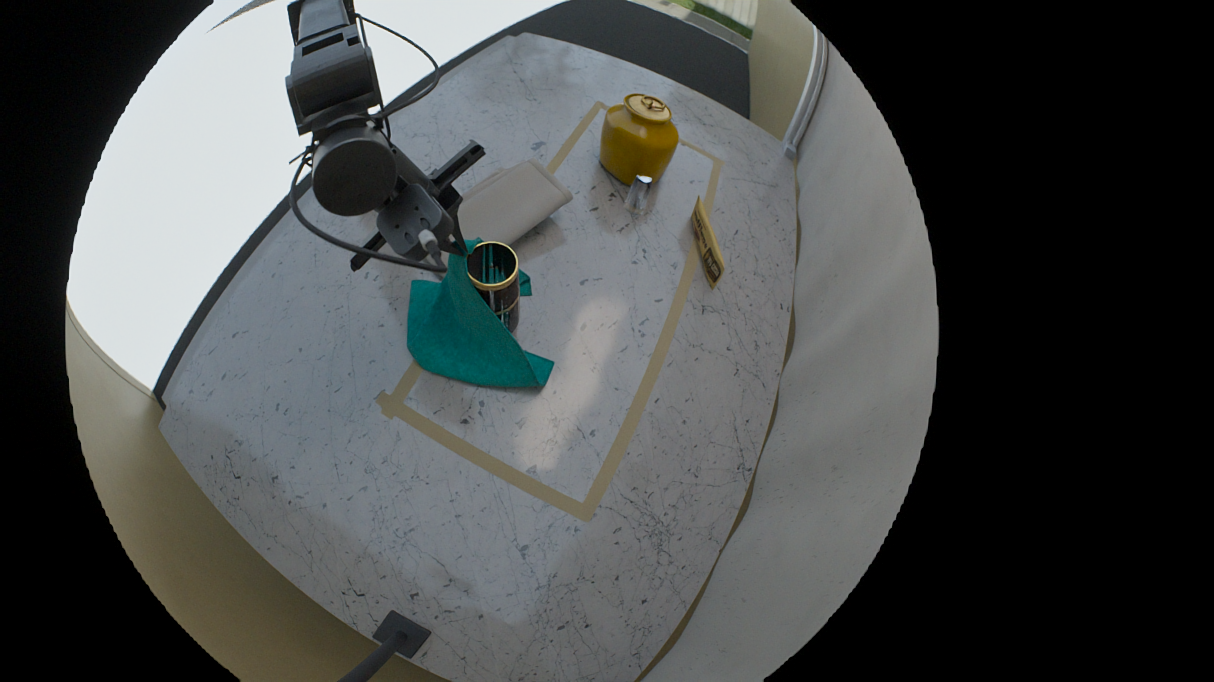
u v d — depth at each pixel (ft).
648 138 2.014
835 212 1.700
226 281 5.573
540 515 1.628
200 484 1.582
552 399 1.845
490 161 2.466
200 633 0.925
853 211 1.396
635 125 2.017
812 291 1.847
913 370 0.611
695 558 1.507
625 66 3.143
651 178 2.090
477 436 1.773
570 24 9.523
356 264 1.332
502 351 1.770
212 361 1.885
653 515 1.613
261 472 1.654
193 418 1.737
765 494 1.490
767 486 1.503
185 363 1.882
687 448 1.740
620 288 2.087
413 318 1.973
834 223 1.669
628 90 2.927
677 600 1.418
